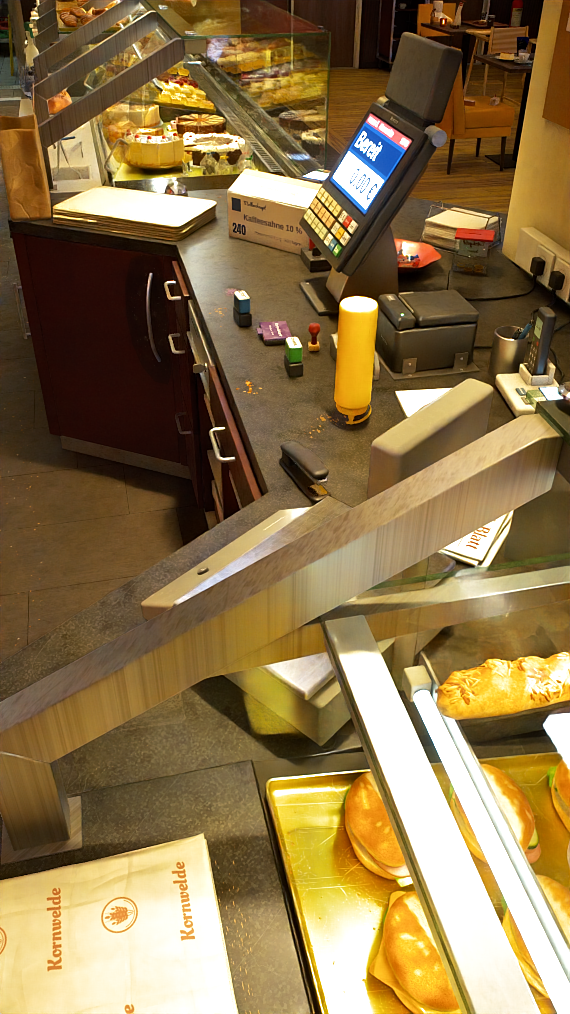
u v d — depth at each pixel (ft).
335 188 6.686
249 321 6.481
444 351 5.804
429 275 7.396
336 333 6.399
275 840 2.901
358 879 2.821
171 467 10.002
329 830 2.960
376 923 2.703
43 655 3.666
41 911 2.638
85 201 8.636
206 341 6.674
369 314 4.753
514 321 6.597
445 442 2.715
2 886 2.704
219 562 3.858
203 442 8.295
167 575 4.103
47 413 10.028
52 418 10.044
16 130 8.137
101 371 9.317
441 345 5.769
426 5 28.297
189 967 2.502
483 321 6.594
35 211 8.560
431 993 2.374
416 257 7.569
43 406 11.415
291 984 2.498
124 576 8.565
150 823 2.931
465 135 20.609
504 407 5.478
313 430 5.226
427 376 5.813
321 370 5.895
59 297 8.950
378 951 2.627
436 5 26.276
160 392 9.161
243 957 2.561
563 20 6.342
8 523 9.279
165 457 9.688
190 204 8.569
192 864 2.765
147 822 2.934
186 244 8.027
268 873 2.783
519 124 21.632
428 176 20.995
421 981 2.390
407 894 2.620
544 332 5.315
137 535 9.116
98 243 8.359
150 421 9.460
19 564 8.709
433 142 5.746
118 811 2.969
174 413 9.256
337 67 34.532
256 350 6.151
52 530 9.179
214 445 5.564
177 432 9.404
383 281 6.750
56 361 9.491
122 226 8.247
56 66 16.055
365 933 2.668
